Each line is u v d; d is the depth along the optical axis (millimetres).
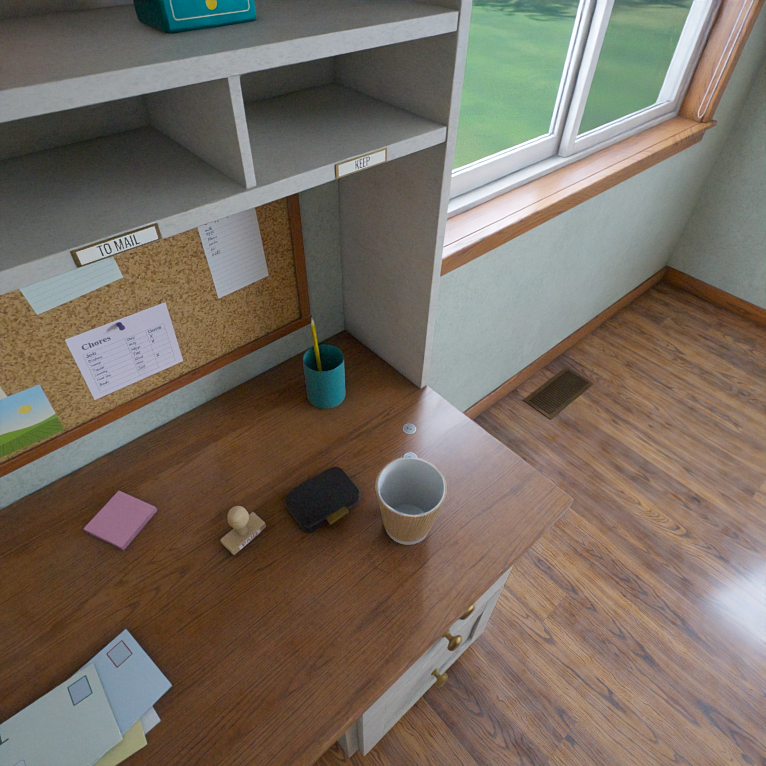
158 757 604
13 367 708
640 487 1776
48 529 804
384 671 672
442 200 751
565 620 1459
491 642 1414
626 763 1229
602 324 2404
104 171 561
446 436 949
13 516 819
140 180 547
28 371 725
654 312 2476
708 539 1643
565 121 1538
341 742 1114
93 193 524
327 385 944
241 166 522
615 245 1999
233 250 839
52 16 527
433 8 592
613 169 1580
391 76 709
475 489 870
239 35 486
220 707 640
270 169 572
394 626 712
